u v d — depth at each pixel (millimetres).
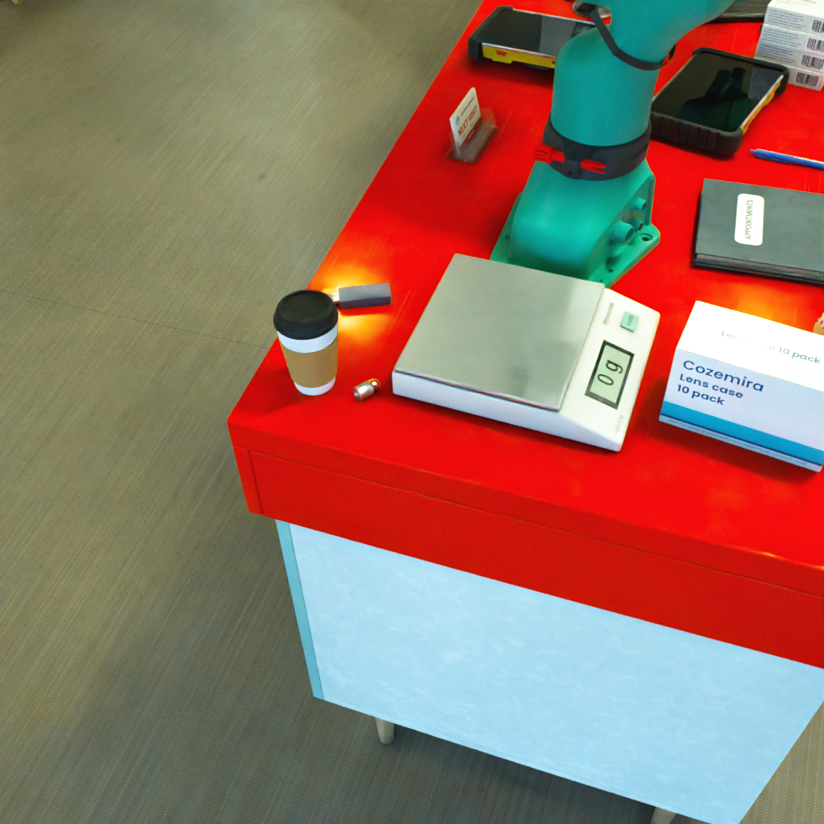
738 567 876
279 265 2611
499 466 944
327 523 1085
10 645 1892
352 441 981
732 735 1132
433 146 1326
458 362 983
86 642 1883
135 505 2103
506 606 1109
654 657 1072
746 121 1246
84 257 2712
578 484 922
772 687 1029
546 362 973
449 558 1044
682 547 886
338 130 3042
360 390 1007
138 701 1790
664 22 918
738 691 1059
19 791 1689
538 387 951
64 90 3381
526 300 1037
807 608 881
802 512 878
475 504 957
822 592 857
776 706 1053
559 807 1595
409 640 1257
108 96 3321
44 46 3634
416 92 3161
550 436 964
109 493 2131
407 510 1008
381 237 1199
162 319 2504
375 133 3012
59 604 1947
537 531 951
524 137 1324
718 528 874
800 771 1595
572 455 946
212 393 2310
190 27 3626
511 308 1030
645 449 943
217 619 1896
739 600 910
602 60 975
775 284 1086
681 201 1201
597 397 954
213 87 3296
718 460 926
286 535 1179
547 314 1019
